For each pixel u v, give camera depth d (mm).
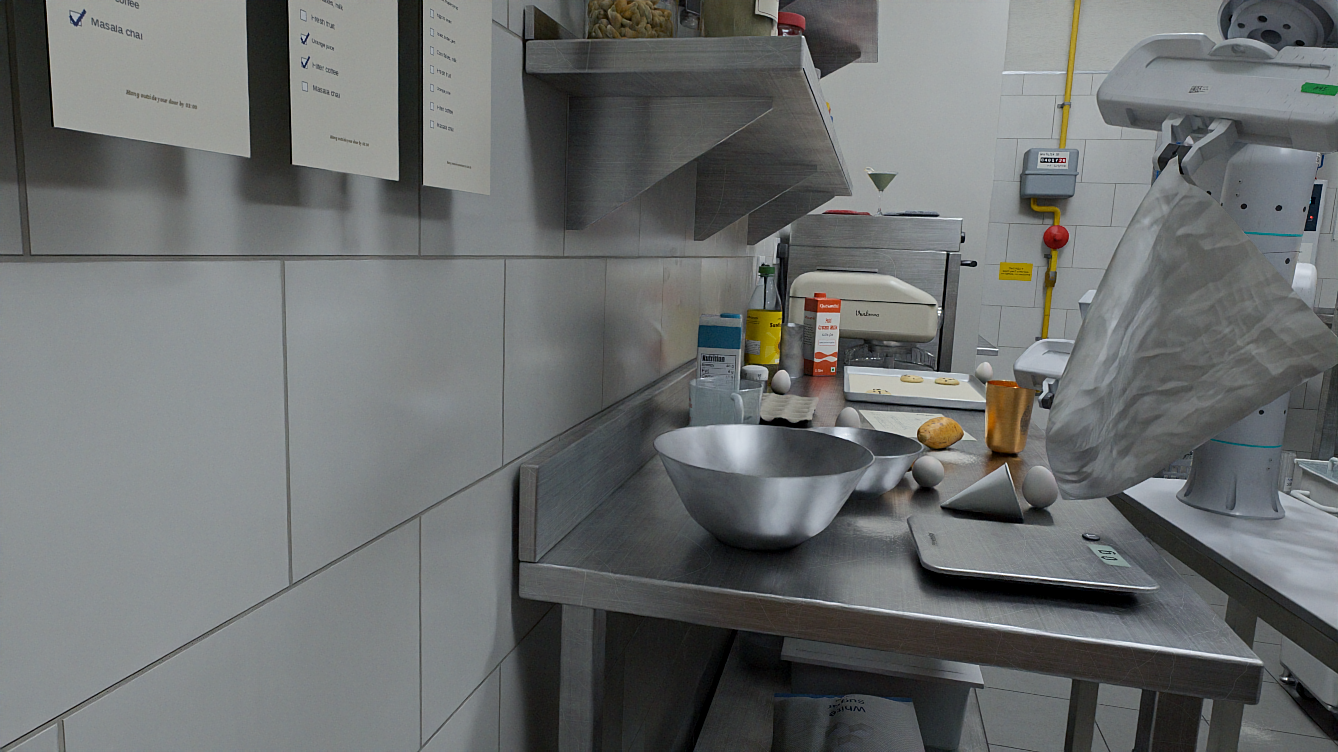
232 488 456
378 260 574
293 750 524
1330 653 982
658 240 1306
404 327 612
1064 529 944
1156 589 785
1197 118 700
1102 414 681
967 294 3370
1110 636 717
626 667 1308
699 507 869
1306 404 3843
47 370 348
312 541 527
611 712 1242
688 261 1526
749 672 2031
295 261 492
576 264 955
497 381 774
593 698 862
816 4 1672
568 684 864
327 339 526
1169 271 705
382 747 626
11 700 344
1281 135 660
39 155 338
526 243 815
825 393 1908
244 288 454
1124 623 745
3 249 327
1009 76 3956
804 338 2204
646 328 1275
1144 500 1471
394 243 592
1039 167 3840
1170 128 703
